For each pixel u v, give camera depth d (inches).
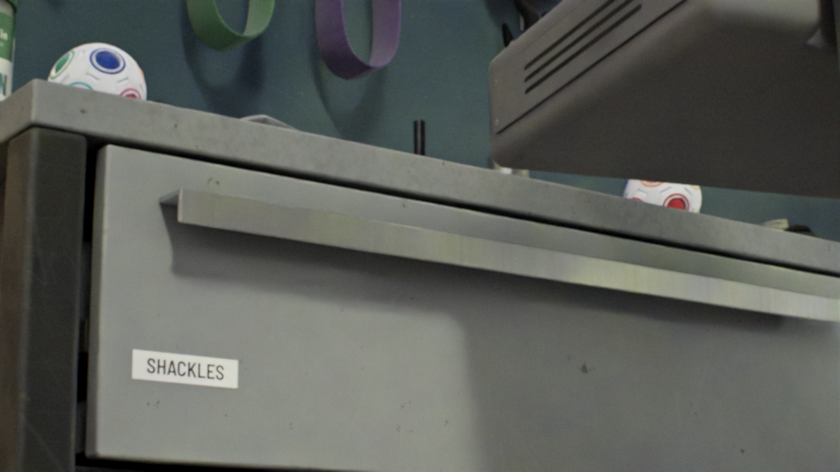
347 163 42.71
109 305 37.50
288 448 39.84
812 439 52.65
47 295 36.54
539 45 38.23
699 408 49.44
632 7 33.57
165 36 63.40
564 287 46.80
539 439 45.07
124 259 37.98
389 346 42.41
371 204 42.95
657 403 48.31
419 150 50.36
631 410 47.56
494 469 43.84
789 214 85.99
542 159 40.22
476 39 73.93
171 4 63.86
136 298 37.99
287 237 39.63
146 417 37.54
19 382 35.78
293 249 41.09
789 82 34.23
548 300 46.30
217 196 38.57
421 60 71.58
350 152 42.84
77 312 36.97
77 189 37.54
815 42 32.11
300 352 40.62
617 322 47.89
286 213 39.73
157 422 37.69
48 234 36.85
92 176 41.87
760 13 30.78
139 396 37.53
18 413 35.61
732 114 36.53
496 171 46.05
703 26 31.10
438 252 42.54
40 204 36.86
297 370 40.46
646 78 33.99
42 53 59.80
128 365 37.51
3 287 37.15
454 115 72.17
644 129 37.69
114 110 38.57
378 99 69.61
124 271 37.92
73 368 36.61
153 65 62.80
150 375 37.80
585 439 46.18
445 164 44.84
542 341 45.85
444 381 43.34
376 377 41.96
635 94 35.07
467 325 44.22
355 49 69.34
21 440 35.47
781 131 37.87
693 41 31.76
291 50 67.18
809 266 54.29
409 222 43.64
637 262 48.92
